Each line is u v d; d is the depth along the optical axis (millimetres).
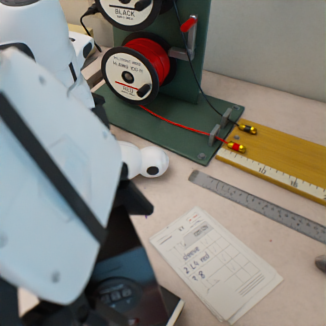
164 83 689
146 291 186
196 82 631
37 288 124
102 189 160
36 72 151
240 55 678
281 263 386
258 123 587
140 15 544
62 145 147
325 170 460
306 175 463
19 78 141
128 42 687
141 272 180
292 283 364
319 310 333
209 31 706
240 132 568
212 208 477
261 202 460
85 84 529
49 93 151
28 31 394
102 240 150
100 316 162
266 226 430
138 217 500
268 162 501
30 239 123
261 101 632
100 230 150
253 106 627
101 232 150
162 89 715
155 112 678
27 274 121
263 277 378
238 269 395
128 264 180
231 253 414
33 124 137
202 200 493
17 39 401
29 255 122
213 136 548
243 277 385
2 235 117
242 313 354
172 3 564
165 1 559
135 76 639
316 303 340
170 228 469
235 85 692
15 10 374
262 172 489
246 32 640
